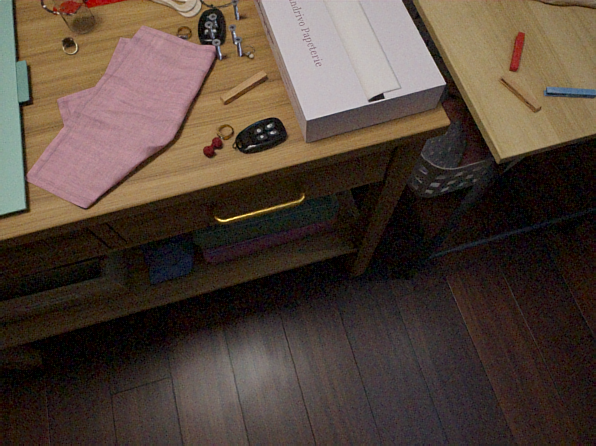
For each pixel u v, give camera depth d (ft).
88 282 3.044
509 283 4.240
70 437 3.772
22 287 3.205
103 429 3.793
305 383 3.919
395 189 2.580
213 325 4.112
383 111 1.893
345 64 1.886
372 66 1.876
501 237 3.835
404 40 1.934
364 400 3.864
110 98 1.991
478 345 4.029
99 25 2.193
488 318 4.118
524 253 4.349
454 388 3.896
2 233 1.789
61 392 3.905
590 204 4.538
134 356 4.014
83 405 3.865
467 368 3.957
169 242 3.509
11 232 1.790
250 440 3.754
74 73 2.085
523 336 4.056
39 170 1.888
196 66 2.049
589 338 4.046
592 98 2.169
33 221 1.807
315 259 3.520
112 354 4.022
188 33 2.139
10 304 3.029
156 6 2.237
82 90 2.048
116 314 3.369
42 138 1.953
